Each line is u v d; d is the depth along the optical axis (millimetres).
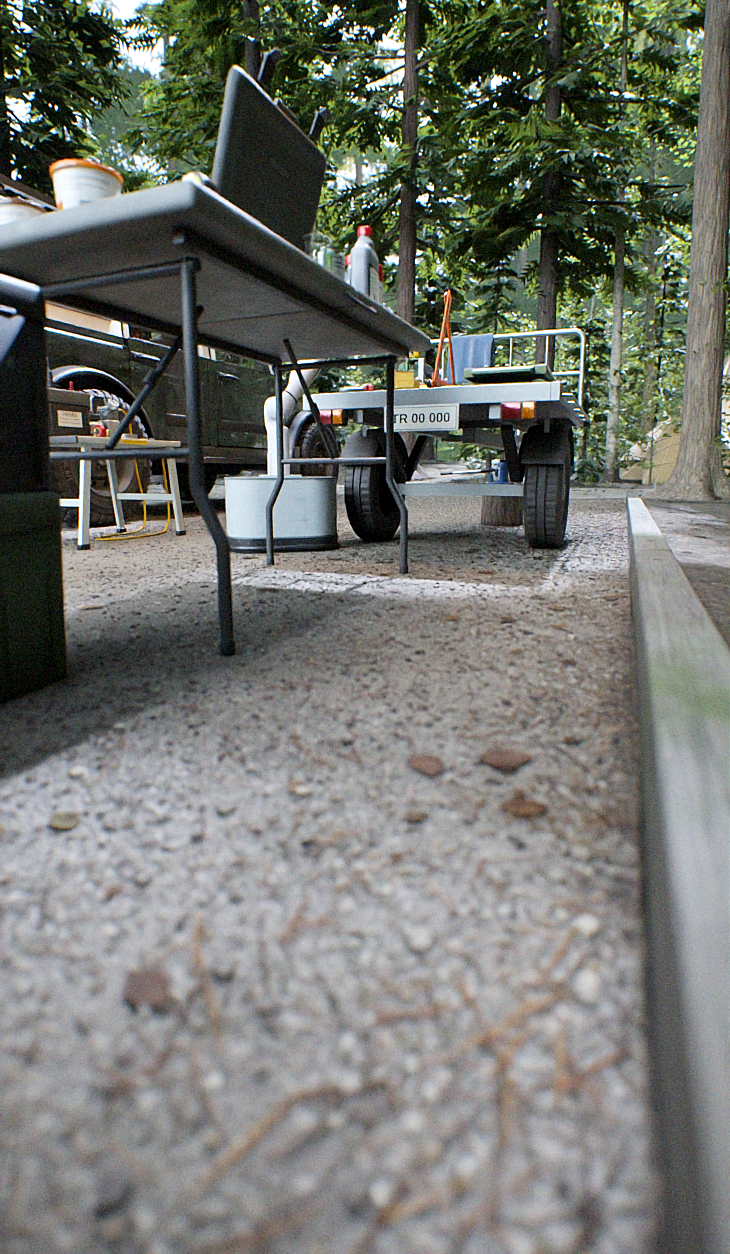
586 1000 379
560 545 2651
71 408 2706
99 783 657
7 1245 260
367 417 2384
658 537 2014
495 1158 292
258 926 449
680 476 7365
